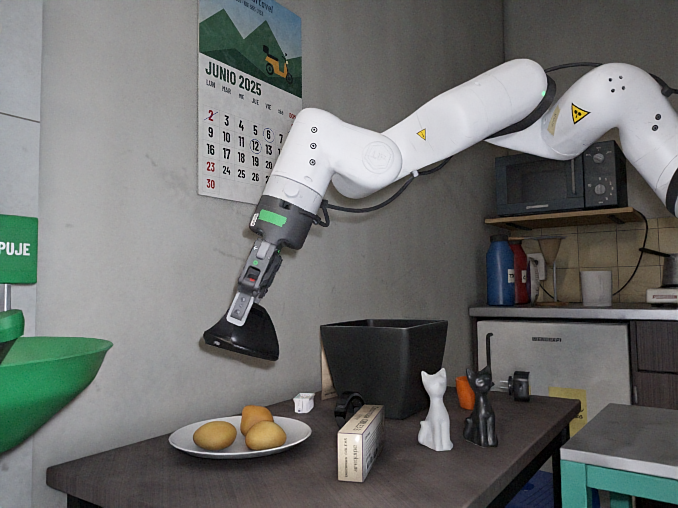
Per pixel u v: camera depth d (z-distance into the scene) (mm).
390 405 946
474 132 734
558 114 798
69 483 683
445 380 787
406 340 913
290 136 692
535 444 807
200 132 967
